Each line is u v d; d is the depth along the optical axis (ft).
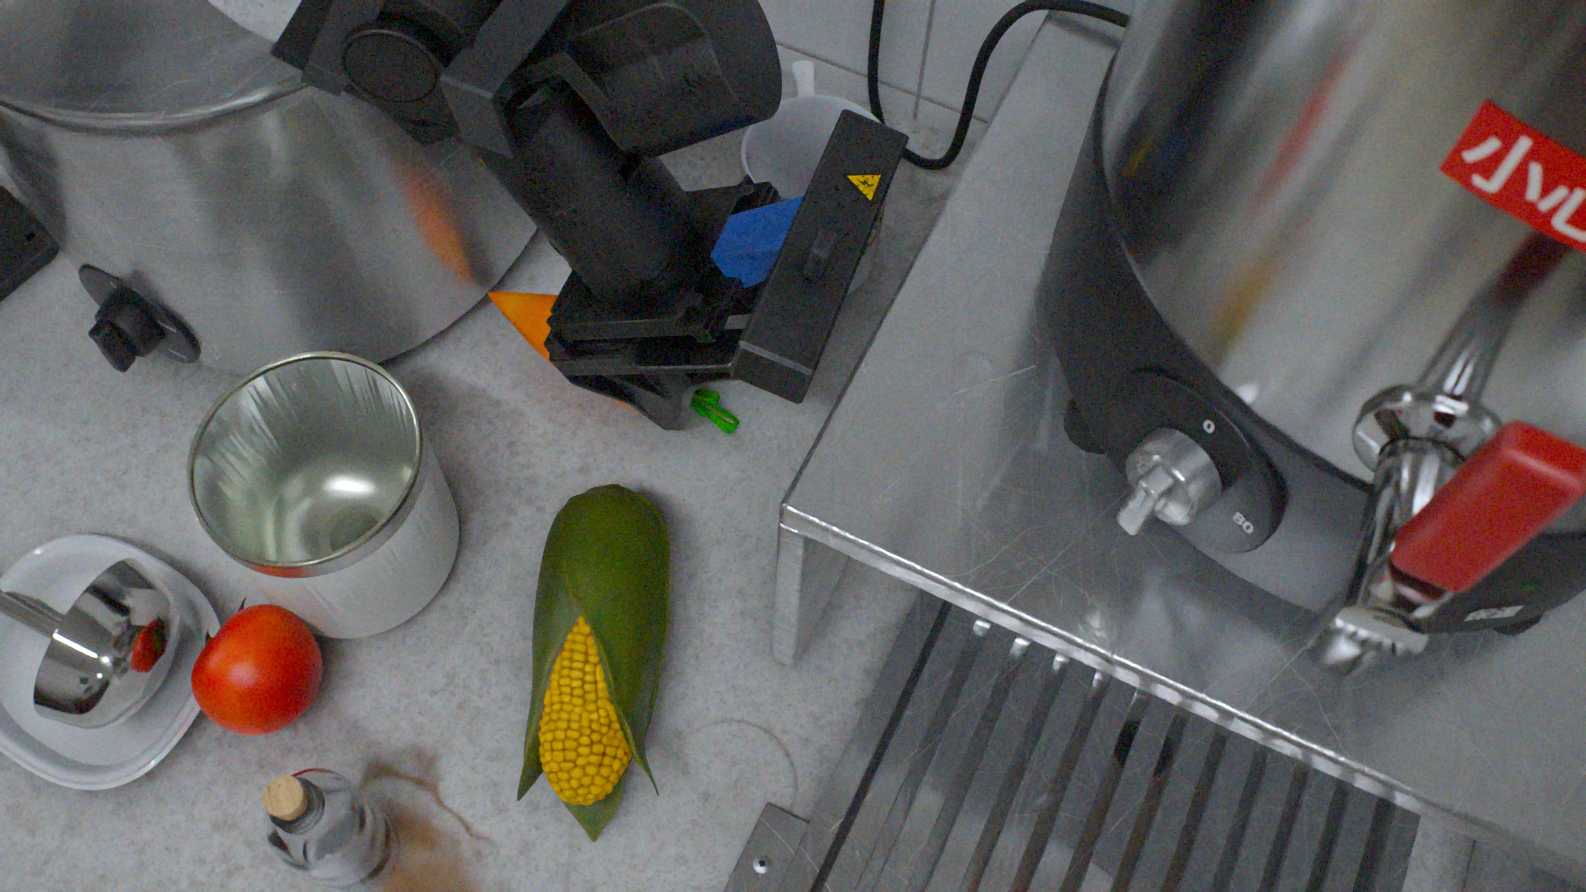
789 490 1.478
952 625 1.865
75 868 1.726
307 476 1.960
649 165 1.655
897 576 1.468
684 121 1.473
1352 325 1.025
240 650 1.703
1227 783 1.762
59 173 1.642
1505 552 0.856
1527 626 1.392
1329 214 0.972
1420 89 0.839
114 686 1.656
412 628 1.926
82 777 1.739
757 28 1.525
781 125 2.112
